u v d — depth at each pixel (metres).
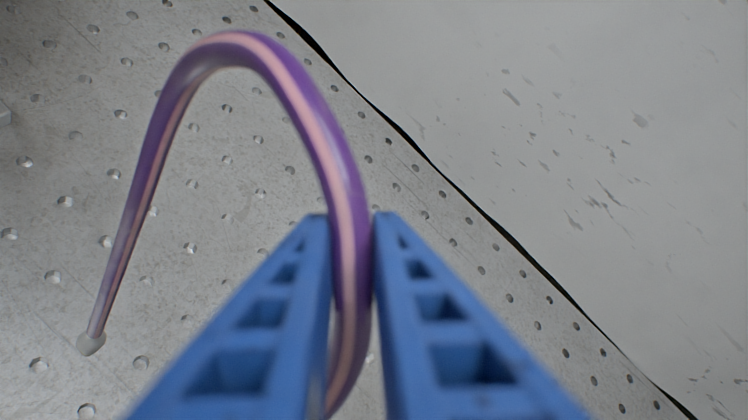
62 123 0.515
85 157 0.509
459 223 0.714
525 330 0.677
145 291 0.476
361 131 0.709
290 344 0.051
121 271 0.205
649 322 0.699
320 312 0.065
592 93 0.587
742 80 0.516
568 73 0.583
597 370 0.705
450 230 0.699
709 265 0.618
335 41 0.731
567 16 0.554
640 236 0.652
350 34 0.710
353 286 0.090
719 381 0.698
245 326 0.058
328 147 0.087
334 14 0.713
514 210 0.727
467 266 0.682
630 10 0.521
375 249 0.086
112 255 0.196
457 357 0.052
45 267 0.447
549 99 0.611
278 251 0.077
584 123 0.612
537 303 0.712
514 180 0.699
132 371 0.440
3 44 0.525
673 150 0.584
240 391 0.052
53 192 0.479
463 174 0.731
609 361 0.725
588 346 0.719
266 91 0.662
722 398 0.714
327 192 0.088
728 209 0.581
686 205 0.604
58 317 0.434
